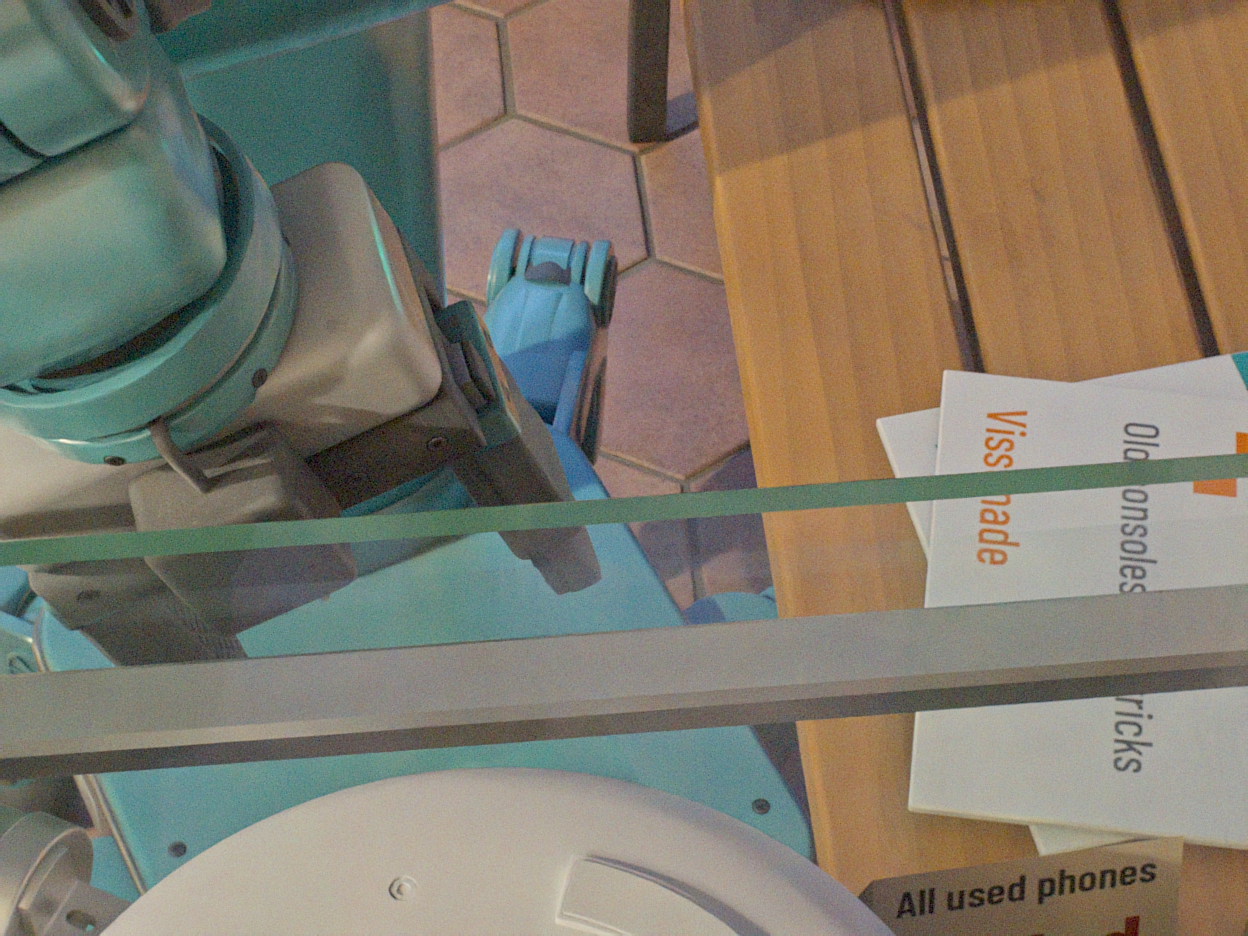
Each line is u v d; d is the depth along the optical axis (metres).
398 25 1.116
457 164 1.889
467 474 0.609
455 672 0.521
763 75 1.292
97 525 0.569
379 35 1.112
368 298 0.551
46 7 0.453
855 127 1.272
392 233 0.581
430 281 0.607
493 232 1.853
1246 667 0.526
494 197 1.872
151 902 0.418
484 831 0.420
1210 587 0.535
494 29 1.968
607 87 1.934
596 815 0.423
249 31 0.633
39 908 0.452
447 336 0.605
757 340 1.197
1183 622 0.528
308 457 0.575
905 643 0.525
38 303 0.506
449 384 0.573
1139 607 0.530
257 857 0.419
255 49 0.644
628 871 0.414
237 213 0.540
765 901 0.413
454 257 1.840
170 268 0.508
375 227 0.566
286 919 0.411
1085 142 1.268
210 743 0.513
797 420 1.171
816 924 0.411
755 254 1.226
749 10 1.317
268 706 0.516
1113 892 0.458
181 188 0.503
